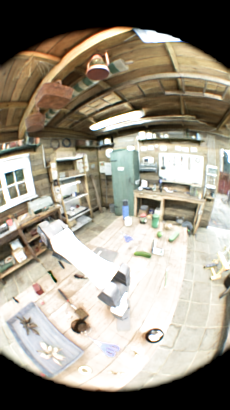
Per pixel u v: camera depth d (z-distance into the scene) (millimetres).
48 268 1479
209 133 1228
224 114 505
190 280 1036
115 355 143
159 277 578
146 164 2364
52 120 1415
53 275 628
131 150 2184
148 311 375
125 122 1769
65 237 255
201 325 354
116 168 2615
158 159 2265
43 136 1664
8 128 903
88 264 215
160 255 758
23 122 863
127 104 1124
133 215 2878
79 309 403
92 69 180
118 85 618
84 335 254
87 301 465
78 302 453
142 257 776
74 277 632
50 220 2071
